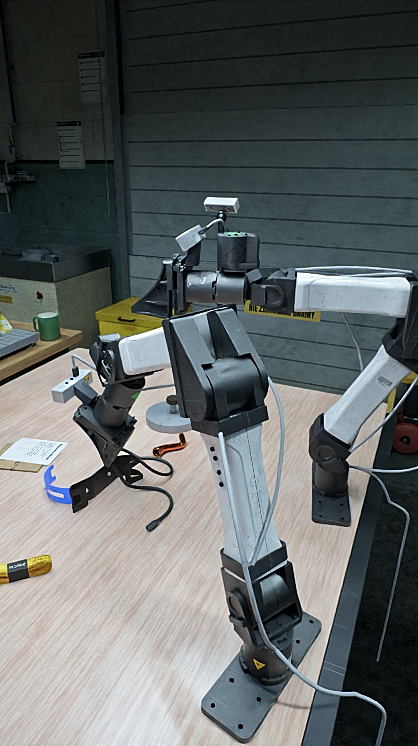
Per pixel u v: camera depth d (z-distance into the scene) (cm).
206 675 63.0
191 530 88.2
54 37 324.6
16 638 67.8
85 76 325.5
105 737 56.0
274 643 59.0
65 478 102.4
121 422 87.4
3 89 354.4
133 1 291.2
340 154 271.4
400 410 304.5
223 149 296.3
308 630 68.1
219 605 73.2
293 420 126.1
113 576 78.2
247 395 56.8
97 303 357.6
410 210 267.3
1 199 391.0
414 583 188.4
